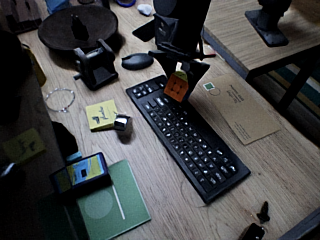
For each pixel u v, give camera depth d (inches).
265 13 27.98
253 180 19.71
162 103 23.79
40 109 14.91
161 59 20.13
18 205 6.17
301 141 21.91
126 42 31.02
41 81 25.90
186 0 15.50
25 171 7.72
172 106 23.81
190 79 19.95
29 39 31.56
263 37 28.72
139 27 32.43
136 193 18.81
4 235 4.95
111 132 22.65
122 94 25.56
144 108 23.46
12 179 6.51
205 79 26.83
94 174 18.66
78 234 10.58
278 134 22.38
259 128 22.70
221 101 24.76
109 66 26.47
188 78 20.03
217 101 24.76
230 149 20.97
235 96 25.16
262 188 19.30
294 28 30.39
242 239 15.50
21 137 8.85
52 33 29.58
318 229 15.07
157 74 27.37
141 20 34.08
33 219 6.68
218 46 29.77
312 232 14.97
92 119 22.81
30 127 10.71
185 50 18.32
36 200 7.53
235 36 29.45
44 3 37.13
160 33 28.35
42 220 7.28
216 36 29.48
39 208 7.48
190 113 23.36
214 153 20.50
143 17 34.55
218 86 26.05
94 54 24.02
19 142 8.39
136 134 22.49
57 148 14.67
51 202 8.89
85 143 21.94
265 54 27.35
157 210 18.32
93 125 22.39
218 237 17.16
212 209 18.34
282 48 27.98
